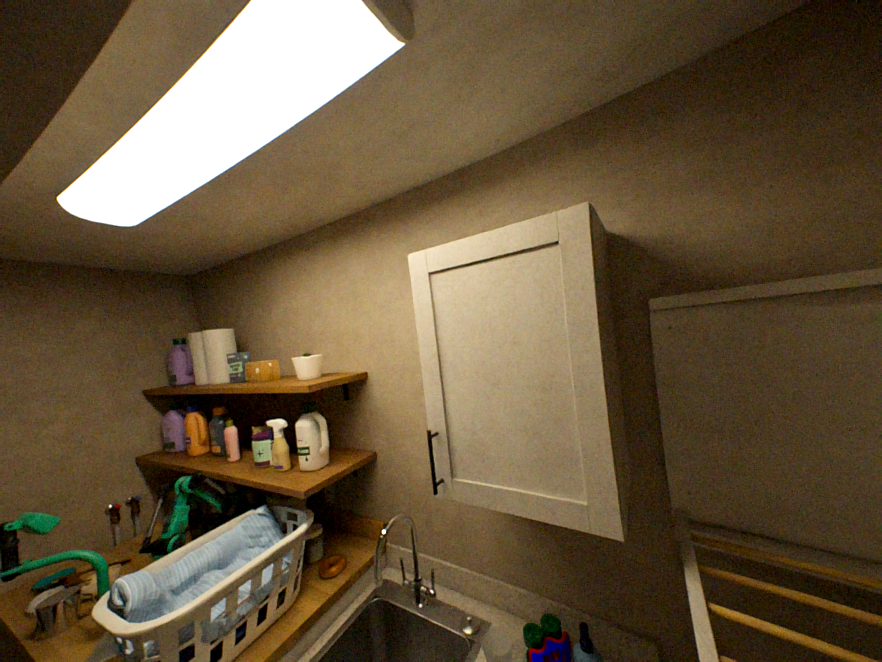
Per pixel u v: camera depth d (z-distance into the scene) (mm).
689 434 857
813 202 731
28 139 444
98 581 1232
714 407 827
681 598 921
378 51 586
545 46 697
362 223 1392
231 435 1595
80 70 350
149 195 1005
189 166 871
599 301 682
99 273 1891
